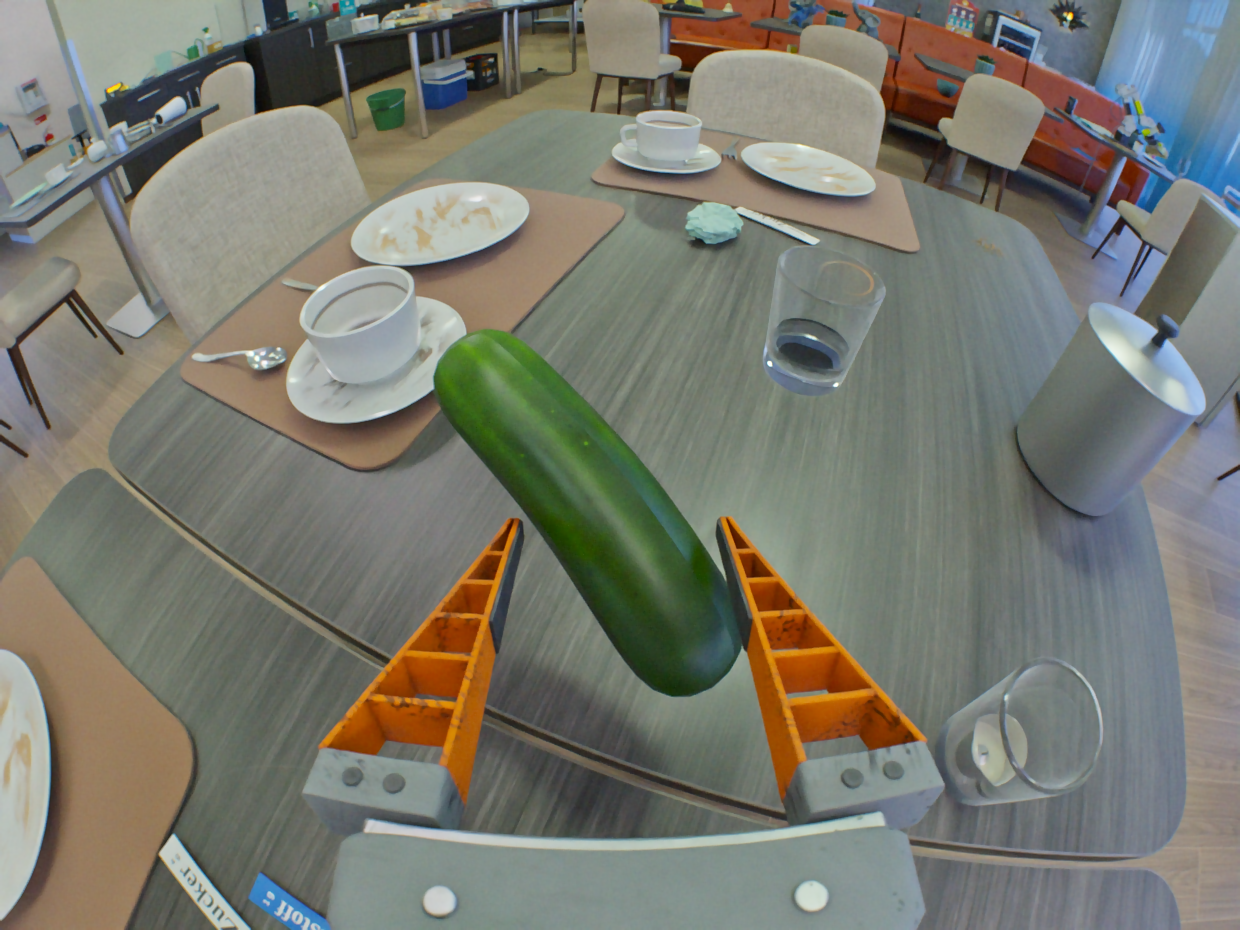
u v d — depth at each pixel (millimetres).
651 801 218
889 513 327
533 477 172
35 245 2621
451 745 97
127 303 1786
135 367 1504
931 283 521
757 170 629
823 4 3217
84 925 116
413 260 464
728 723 244
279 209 771
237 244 717
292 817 193
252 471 325
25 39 2667
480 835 82
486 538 305
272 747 214
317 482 323
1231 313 1210
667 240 532
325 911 166
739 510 325
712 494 332
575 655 264
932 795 86
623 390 386
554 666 260
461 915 61
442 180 627
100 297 1871
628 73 2575
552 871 70
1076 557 305
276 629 257
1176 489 1323
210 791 191
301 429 347
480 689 123
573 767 227
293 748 216
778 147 713
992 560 304
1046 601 284
